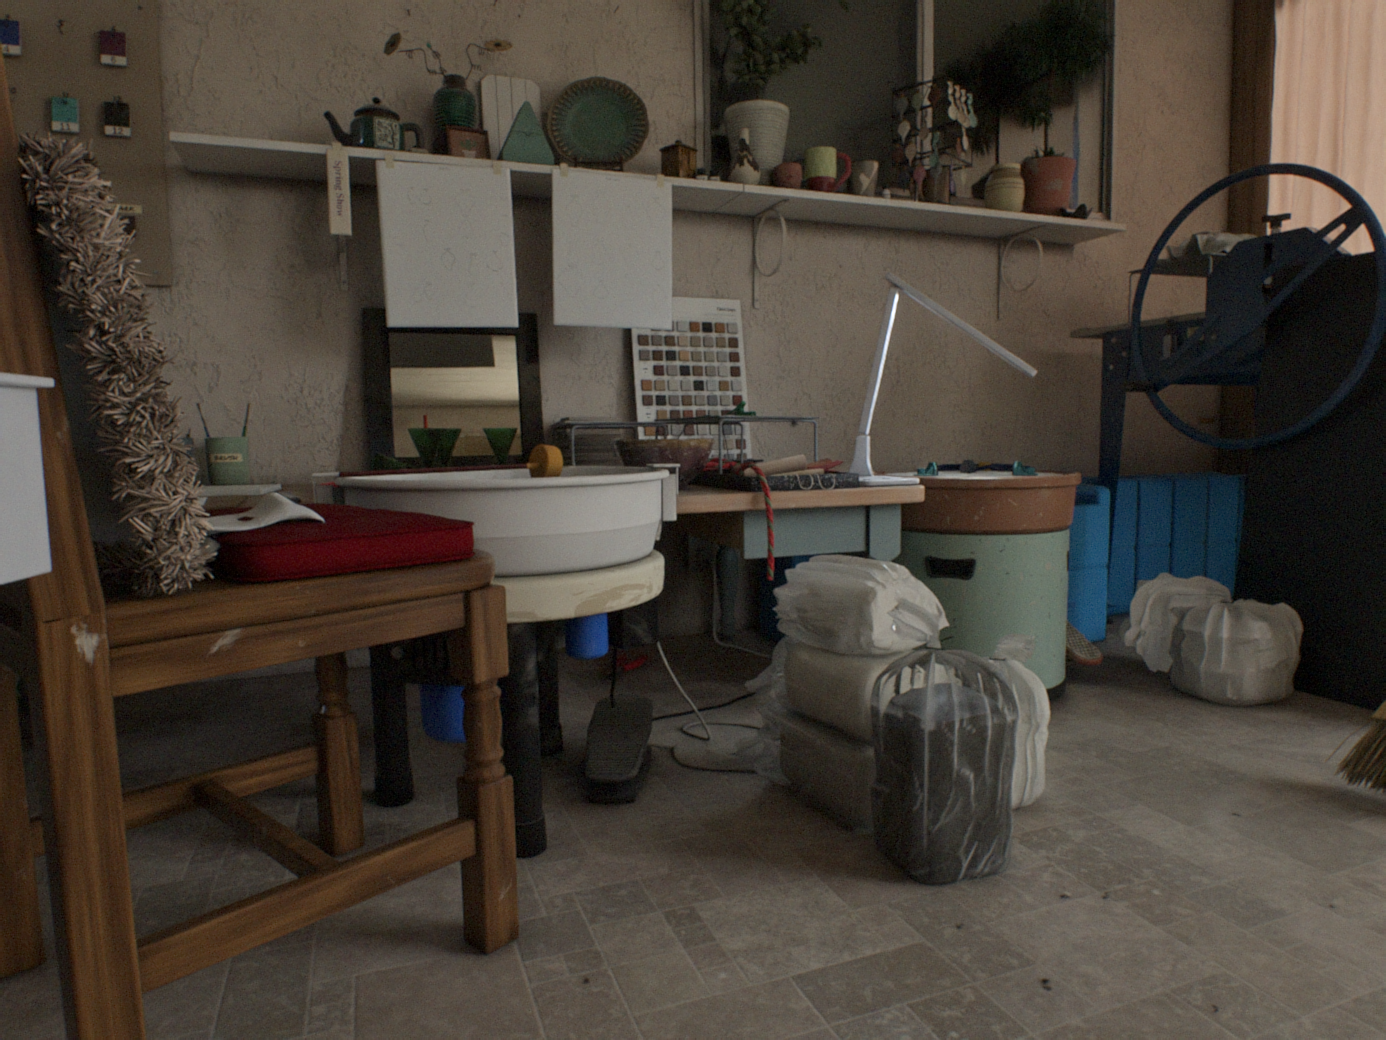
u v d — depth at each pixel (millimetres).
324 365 2158
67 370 693
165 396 679
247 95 2043
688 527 1893
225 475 1966
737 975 936
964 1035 835
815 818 1323
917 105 2479
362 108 1988
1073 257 2959
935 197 2532
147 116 1959
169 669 722
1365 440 1818
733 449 2487
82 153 623
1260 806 1332
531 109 2078
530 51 2266
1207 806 1337
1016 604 1769
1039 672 1803
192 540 700
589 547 1209
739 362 2513
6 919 931
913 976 929
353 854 1223
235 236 2062
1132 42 2973
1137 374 2317
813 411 2655
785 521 1644
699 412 2451
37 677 646
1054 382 2978
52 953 981
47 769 652
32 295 626
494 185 2040
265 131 2064
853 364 2690
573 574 1200
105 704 676
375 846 1247
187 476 689
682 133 2431
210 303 2056
